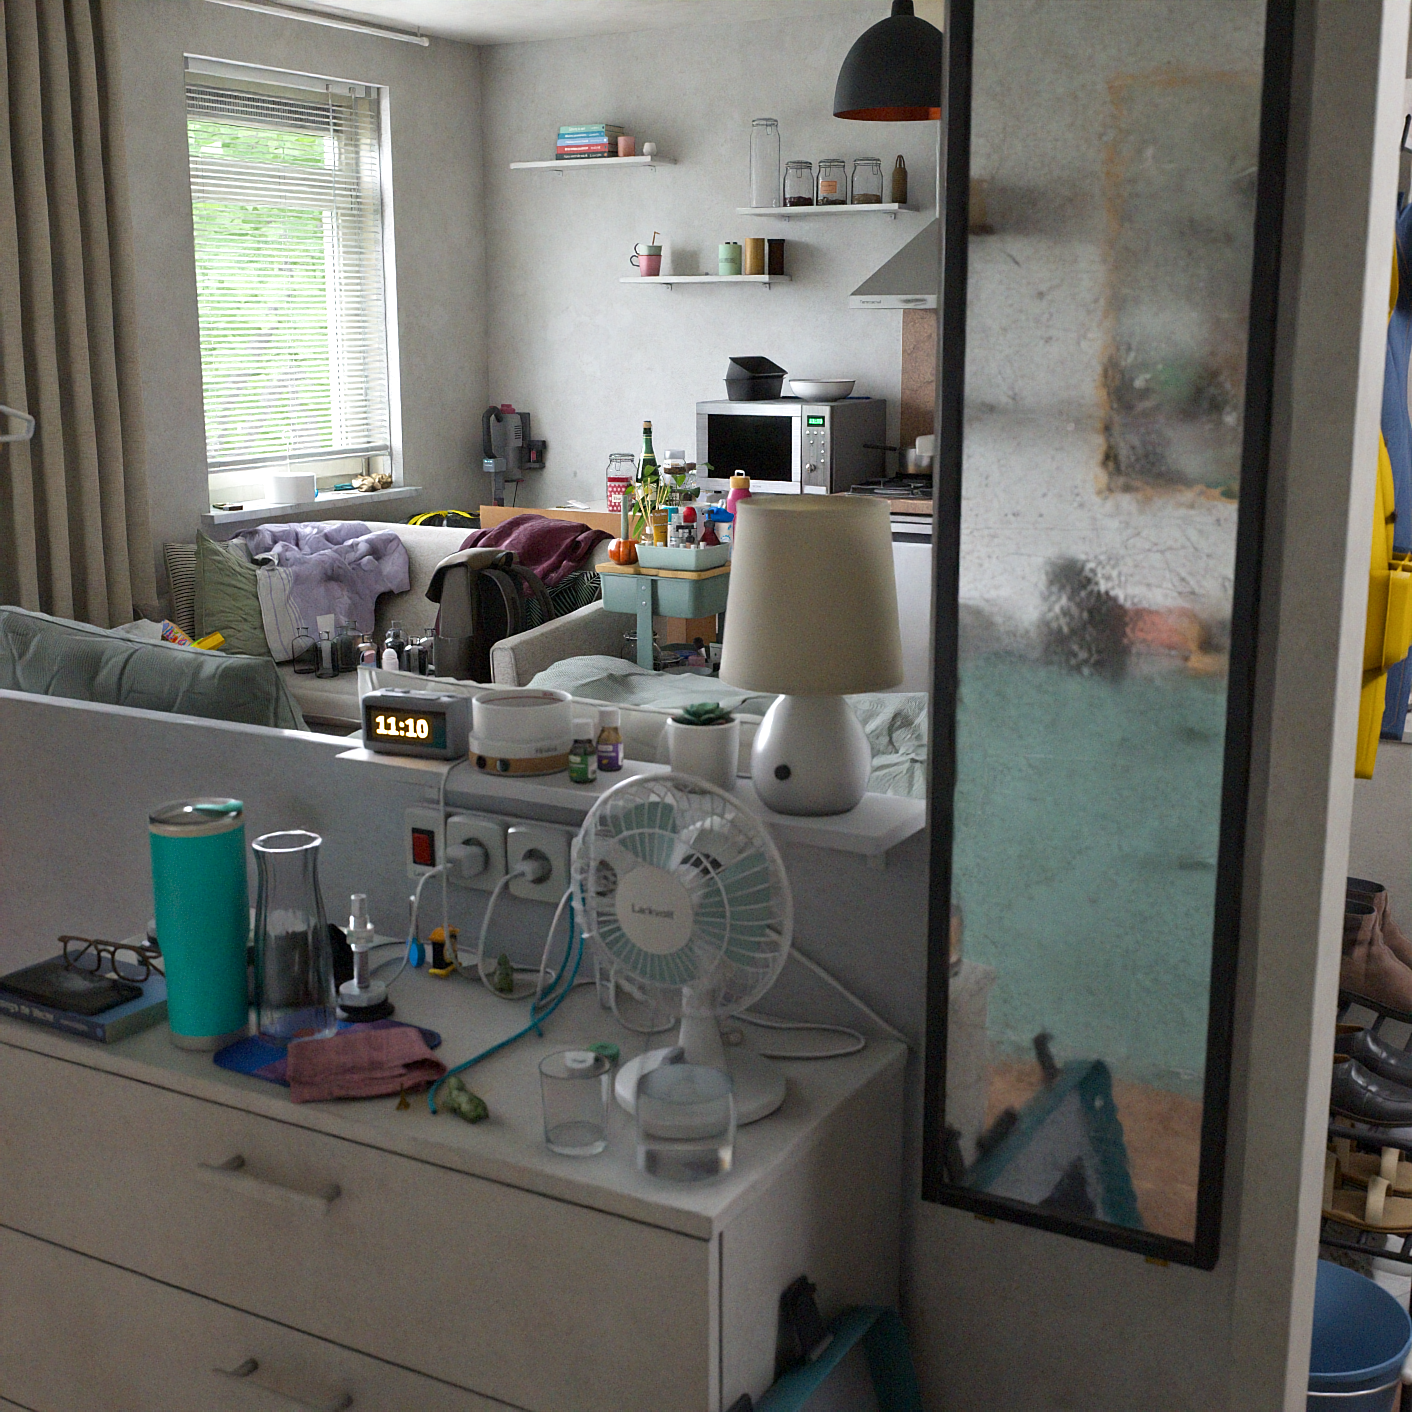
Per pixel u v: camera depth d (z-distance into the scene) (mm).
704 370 6513
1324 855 1503
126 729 2305
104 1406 1906
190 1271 1797
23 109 4821
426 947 2083
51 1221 1892
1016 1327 1739
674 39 6329
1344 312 1416
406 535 5735
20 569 4978
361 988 1870
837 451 5860
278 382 6081
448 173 6641
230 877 1767
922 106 4362
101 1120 1821
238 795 2228
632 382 6669
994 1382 1762
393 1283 1659
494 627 4979
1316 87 1396
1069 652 1565
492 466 6782
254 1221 1737
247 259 5878
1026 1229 1714
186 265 5566
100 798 2353
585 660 4171
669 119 6396
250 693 2312
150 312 5459
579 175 6618
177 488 5627
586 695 3906
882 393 6190
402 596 5622
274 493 6020
